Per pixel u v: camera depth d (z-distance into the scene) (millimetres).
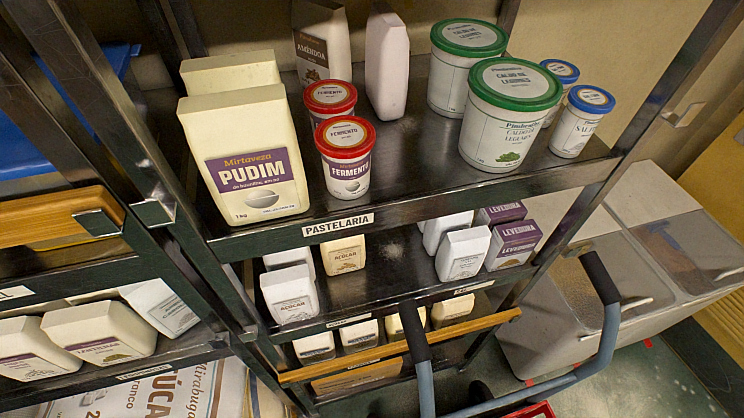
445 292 780
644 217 1230
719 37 398
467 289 801
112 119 282
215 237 469
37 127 269
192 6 614
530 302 1215
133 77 678
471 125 518
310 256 736
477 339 1274
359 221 487
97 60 256
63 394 658
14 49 239
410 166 562
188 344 714
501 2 766
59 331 561
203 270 471
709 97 1252
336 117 479
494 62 516
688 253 1350
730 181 1211
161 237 423
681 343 1545
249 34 677
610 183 598
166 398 1025
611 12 861
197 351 706
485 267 842
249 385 1186
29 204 302
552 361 1208
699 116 1330
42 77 263
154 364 664
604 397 1478
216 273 485
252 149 385
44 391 628
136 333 639
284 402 1132
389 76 561
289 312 698
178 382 1052
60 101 280
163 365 674
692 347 1501
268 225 484
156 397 1021
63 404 989
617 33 916
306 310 712
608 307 580
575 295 1298
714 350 1413
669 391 1493
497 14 786
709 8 395
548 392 805
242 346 698
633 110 1188
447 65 572
